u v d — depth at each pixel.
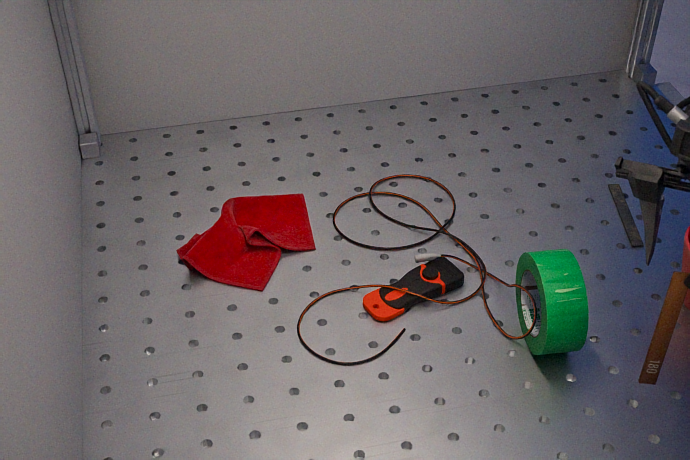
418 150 1.419
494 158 1.401
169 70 1.412
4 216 0.762
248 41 1.410
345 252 1.239
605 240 1.254
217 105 1.468
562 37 1.530
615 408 1.034
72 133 1.341
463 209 1.308
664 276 1.199
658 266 1.213
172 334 1.126
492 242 1.253
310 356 1.097
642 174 0.873
